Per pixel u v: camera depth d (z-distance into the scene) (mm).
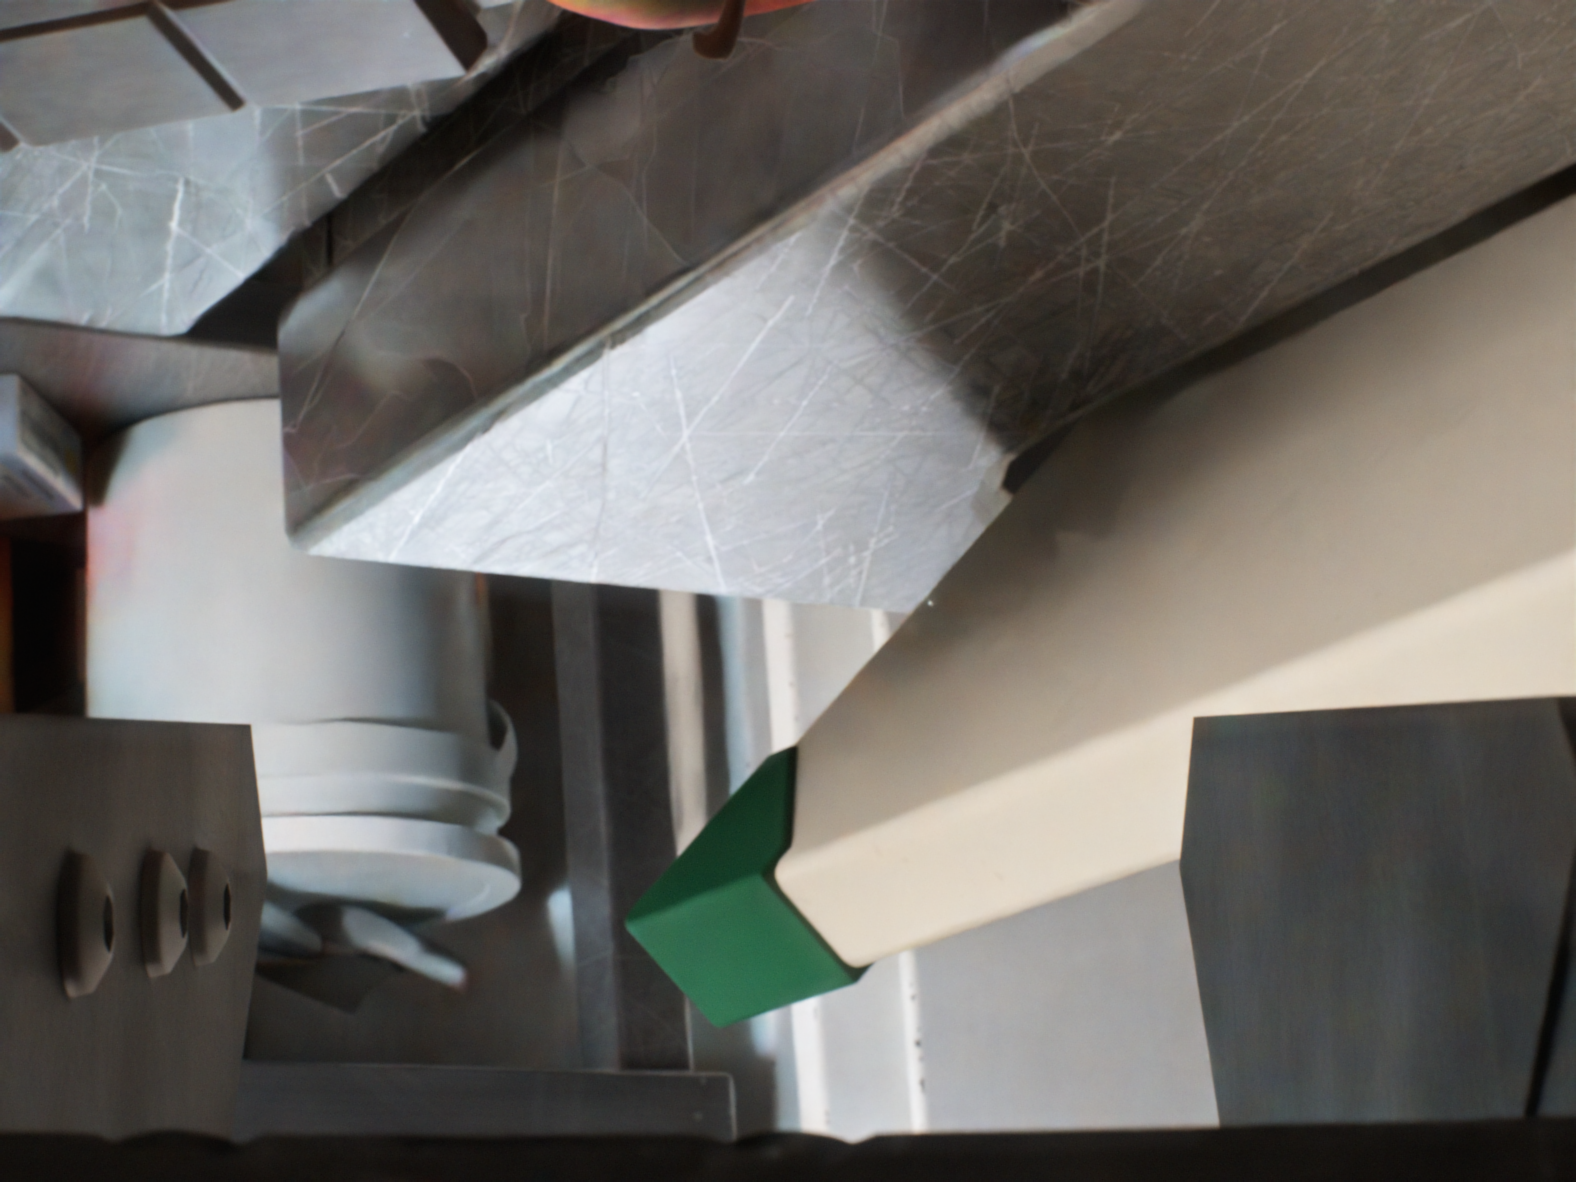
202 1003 180
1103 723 467
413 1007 2039
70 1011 143
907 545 652
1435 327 511
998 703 512
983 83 460
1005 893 492
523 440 580
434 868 1718
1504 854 120
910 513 634
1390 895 141
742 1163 94
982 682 528
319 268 631
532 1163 94
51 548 1935
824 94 491
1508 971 119
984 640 548
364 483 604
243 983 196
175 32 452
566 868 1901
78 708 2008
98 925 142
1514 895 118
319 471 619
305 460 624
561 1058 1890
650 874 1699
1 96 464
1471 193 503
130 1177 94
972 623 562
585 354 546
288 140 570
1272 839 172
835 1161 94
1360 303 555
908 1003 1685
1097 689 482
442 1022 2008
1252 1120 178
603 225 540
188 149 570
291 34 454
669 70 527
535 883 1929
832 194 491
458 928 2000
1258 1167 94
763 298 525
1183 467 549
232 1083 190
